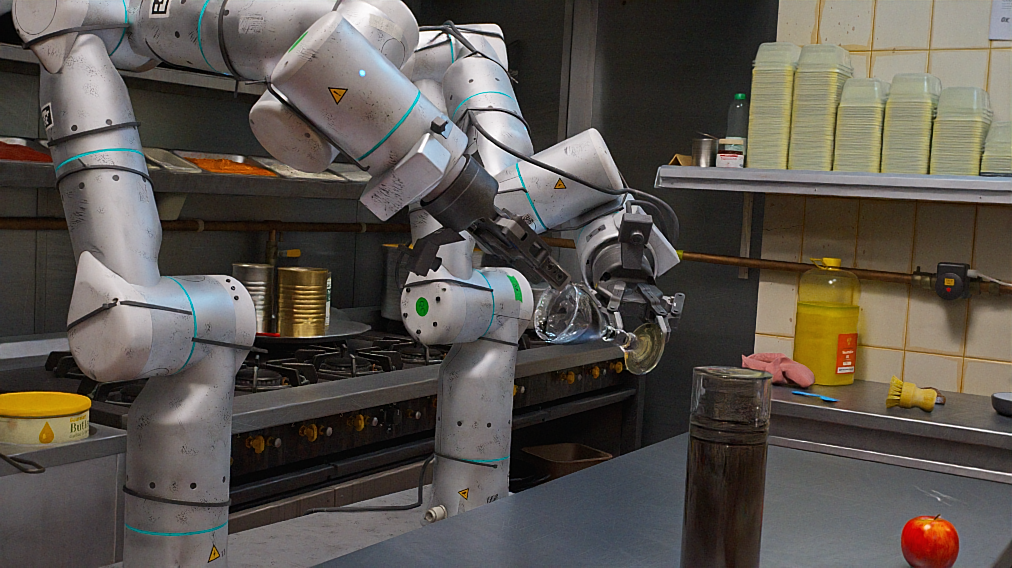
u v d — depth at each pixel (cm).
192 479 139.8
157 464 138.8
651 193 358.1
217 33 133.9
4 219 258.8
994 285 300.8
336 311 313.1
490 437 186.7
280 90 115.8
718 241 347.2
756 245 341.0
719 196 346.4
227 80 275.6
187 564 140.4
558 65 361.1
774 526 151.3
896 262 319.9
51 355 243.9
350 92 113.8
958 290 298.3
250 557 170.1
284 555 171.8
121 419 194.6
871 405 282.0
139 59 149.1
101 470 185.8
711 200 347.8
